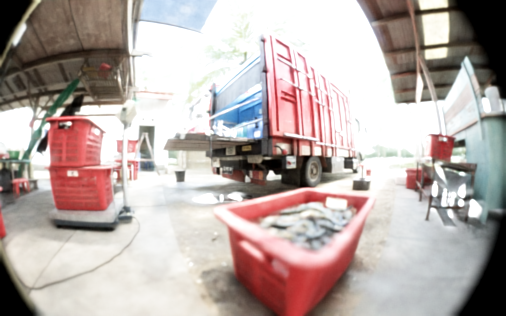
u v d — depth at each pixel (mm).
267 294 331
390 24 943
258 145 1710
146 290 337
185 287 411
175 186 2614
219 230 971
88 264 315
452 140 539
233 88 2595
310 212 529
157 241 723
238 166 2270
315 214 508
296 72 1988
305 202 808
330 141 2723
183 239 800
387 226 695
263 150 1680
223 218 429
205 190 2370
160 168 5827
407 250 380
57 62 722
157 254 595
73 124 524
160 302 302
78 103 1525
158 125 5780
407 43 1055
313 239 413
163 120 5897
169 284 407
